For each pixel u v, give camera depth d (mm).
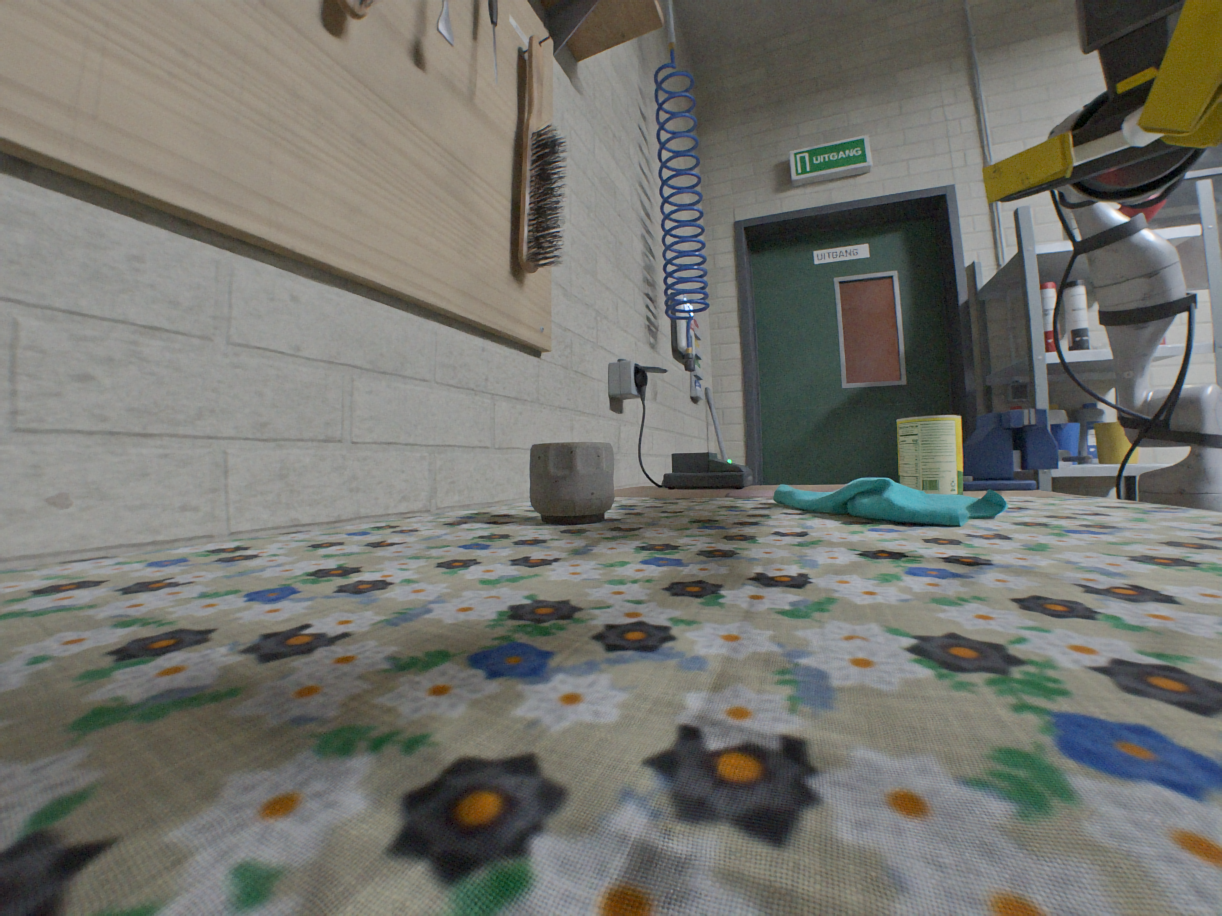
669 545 269
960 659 94
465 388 546
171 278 262
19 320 198
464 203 510
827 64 1737
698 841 51
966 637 106
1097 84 1331
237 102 277
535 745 72
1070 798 50
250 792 57
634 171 1138
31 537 201
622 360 961
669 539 291
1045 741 62
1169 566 153
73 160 203
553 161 586
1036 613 118
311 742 70
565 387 778
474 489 558
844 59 1706
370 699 86
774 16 1744
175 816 51
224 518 294
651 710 84
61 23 193
